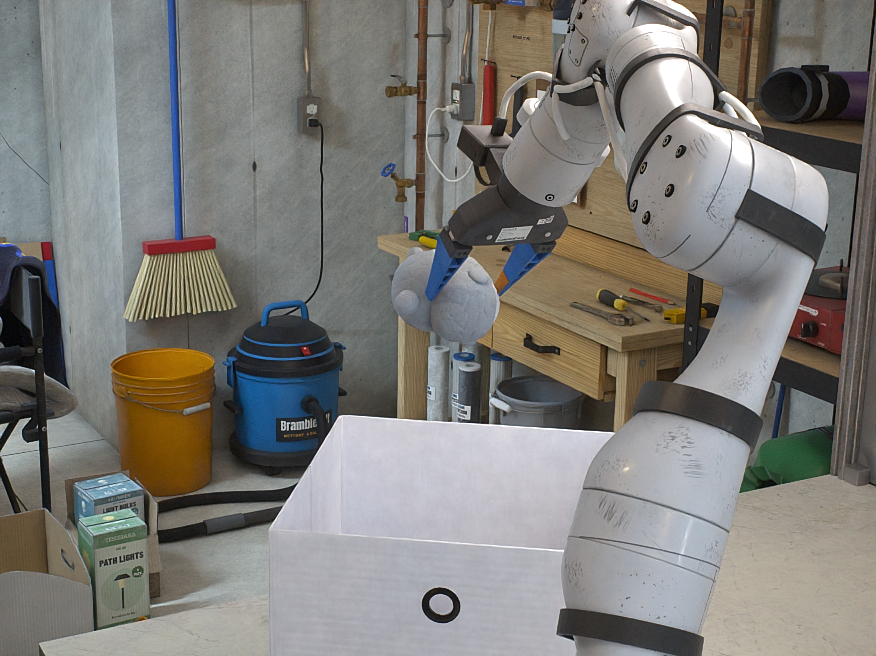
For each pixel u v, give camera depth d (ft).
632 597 2.708
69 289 15.843
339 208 15.162
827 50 9.986
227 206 14.519
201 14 13.902
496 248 13.218
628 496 2.766
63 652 5.720
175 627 5.932
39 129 15.853
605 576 2.732
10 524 11.337
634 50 3.505
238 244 14.681
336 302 15.419
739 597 6.294
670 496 2.741
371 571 4.315
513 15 13.050
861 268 7.337
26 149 15.835
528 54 12.917
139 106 13.815
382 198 15.392
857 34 9.737
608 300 11.272
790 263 2.884
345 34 14.712
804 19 10.138
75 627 10.734
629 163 3.161
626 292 11.747
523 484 5.290
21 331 12.135
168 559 12.540
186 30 13.866
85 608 10.741
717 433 2.791
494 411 13.586
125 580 11.103
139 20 13.615
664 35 3.528
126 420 13.747
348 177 15.126
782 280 2.888
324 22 14.564
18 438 15.330
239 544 12.861
